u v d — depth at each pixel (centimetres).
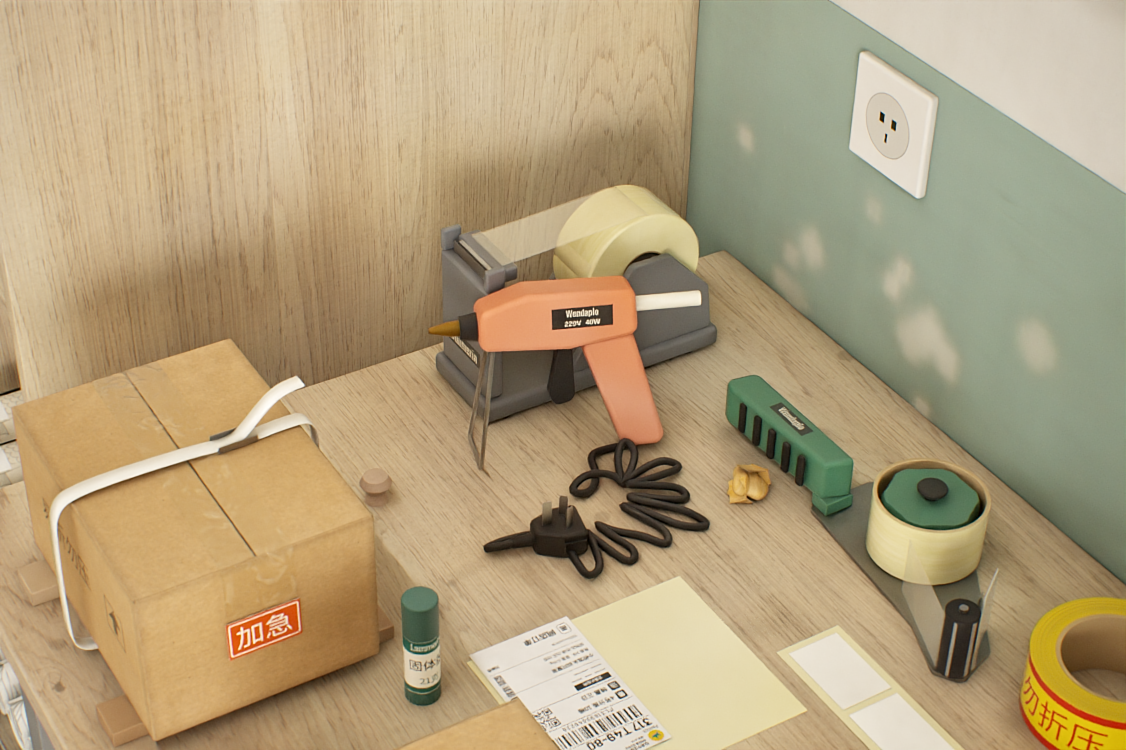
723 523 148.5
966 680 136.1
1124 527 142.5
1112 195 133.5
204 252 156.3
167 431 134.7
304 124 155.0
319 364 168.3
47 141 144.1
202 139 150.9
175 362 140.6
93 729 131.0
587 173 172.9
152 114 147.5
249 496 129.5
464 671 135.9
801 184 164.6
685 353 165.1
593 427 157.2
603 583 143.1
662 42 169.7
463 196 167.0
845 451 155.5
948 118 145.9
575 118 169.0
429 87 159.4
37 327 151.8
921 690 135.3
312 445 133.7
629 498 149.2
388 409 158.5
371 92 156.7
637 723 132.2
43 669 135.2
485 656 136.9
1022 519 149.5
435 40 157.3
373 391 160.3
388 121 159.0
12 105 141.1
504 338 148.3
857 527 147.9
